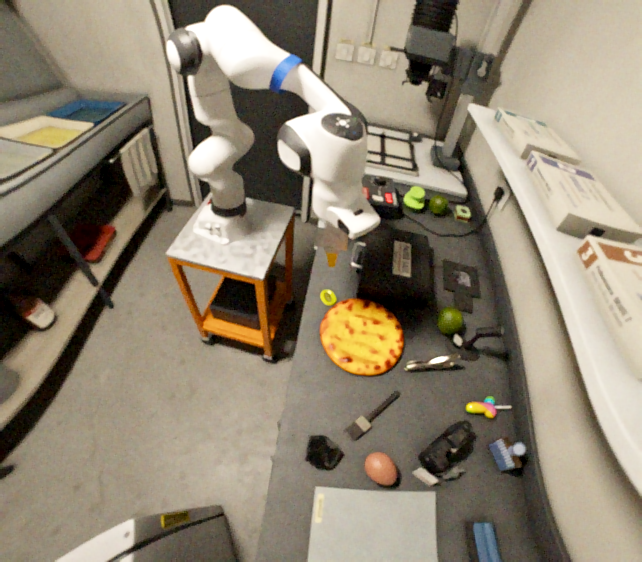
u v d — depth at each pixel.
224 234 1.086
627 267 0.331
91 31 1.329
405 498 0.559
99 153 1.285
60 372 1.375
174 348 1.576
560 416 0.550
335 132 0.435
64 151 1.082
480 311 0.890
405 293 0.819
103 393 1.354
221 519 1.043
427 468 0.595
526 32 0.867
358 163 0.472
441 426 0.671
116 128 1.356
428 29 0.876
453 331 0.788
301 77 0.547
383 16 1.166
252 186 2.144
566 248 0.401
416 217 1.122
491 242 1.002
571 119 0.634
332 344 0.754
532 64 0.813
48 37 1.386
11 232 0.944
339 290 0.883
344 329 0.792
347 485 0.577
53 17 1.322
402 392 0.718
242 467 1.263
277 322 1.520
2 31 1.299
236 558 1.023
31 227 1.022
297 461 0.599
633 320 0.285
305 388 0.703
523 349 0.744
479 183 1.180
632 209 0.465
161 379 1.460
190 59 0.554
